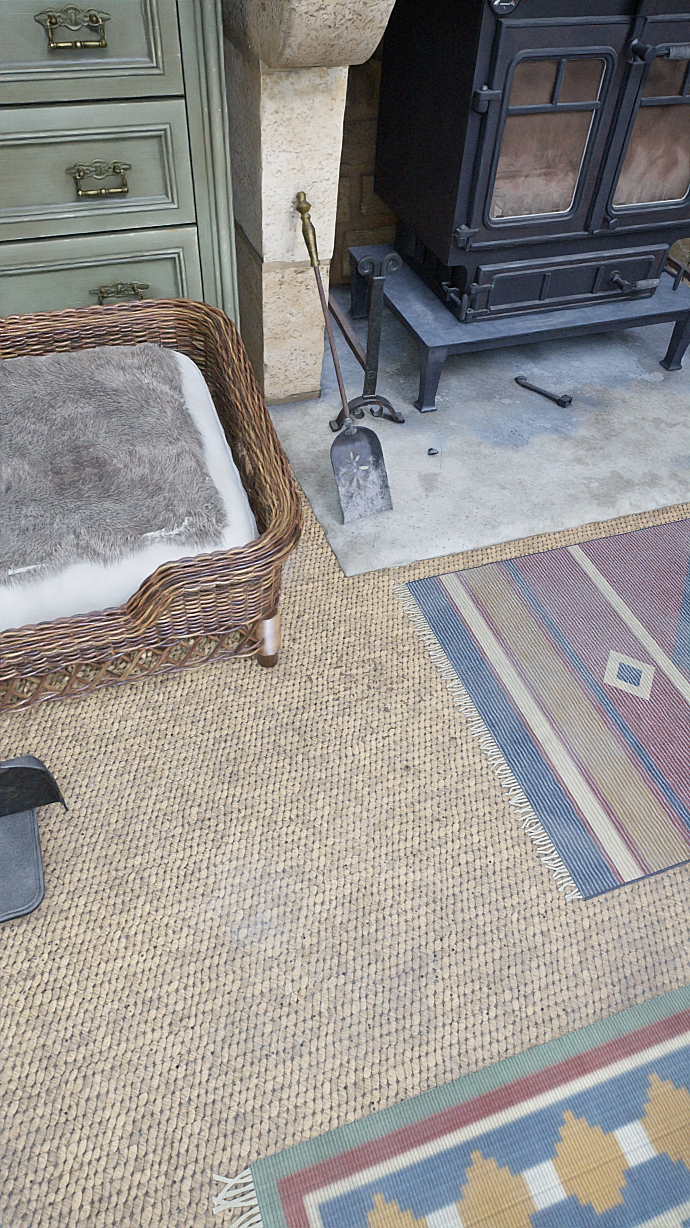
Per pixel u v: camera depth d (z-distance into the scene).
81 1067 0.978
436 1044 1.012
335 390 2.009
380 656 1.445
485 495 1.745
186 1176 0.908
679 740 1.340
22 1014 1.016
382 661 1.437
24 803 1.122
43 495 1.220
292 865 1.167
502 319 1.907
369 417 1.934
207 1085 0.970
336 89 1.340
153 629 1.213
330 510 1.691
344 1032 1.017
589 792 1.265
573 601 1.554
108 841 1.180
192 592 1.140
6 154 1.278
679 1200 0.907
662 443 1.909
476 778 1.279
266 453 1.262
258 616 1.288
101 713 1.335
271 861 1.169
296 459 1.815
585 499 1.749
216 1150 0.926
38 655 1.130
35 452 1.259
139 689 1.373
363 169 2.177
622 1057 1.005
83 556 1.178
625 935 1.116
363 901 1.134
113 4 1.188
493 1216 0.890
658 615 1.538
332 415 1.932
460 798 1.253
